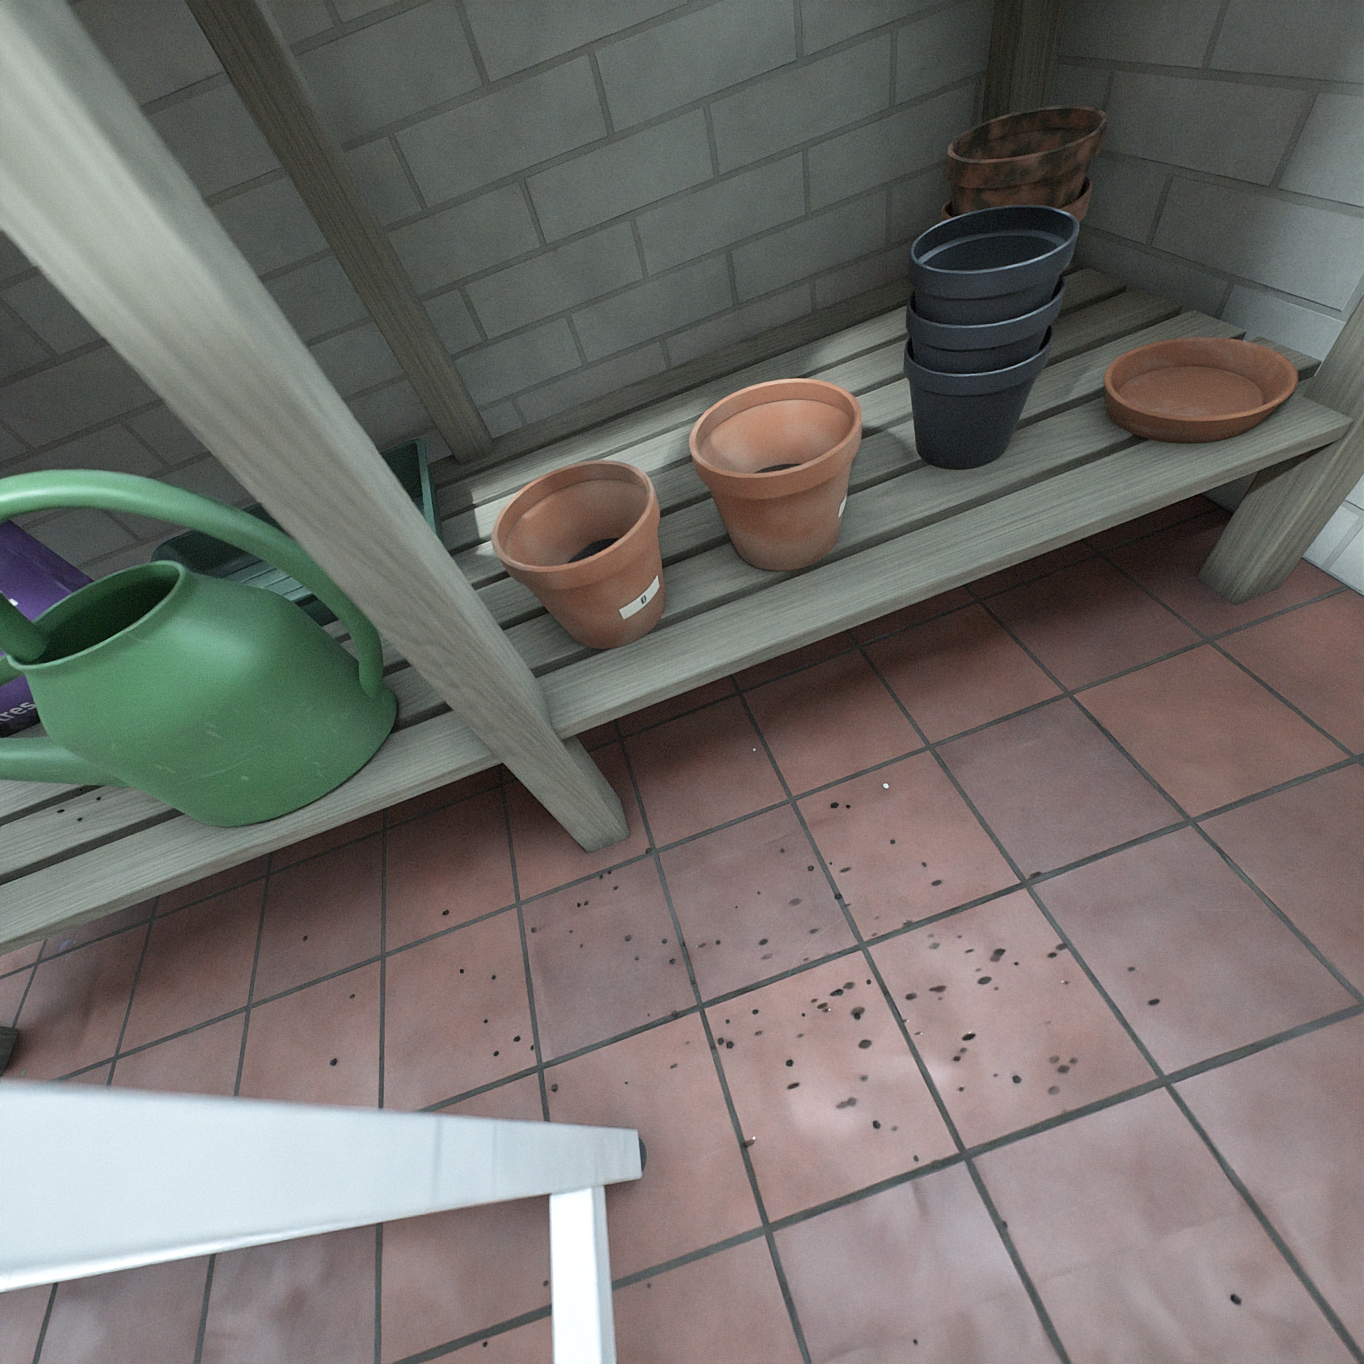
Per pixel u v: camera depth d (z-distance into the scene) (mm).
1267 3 522
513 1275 467
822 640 757
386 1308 474
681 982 562
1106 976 488
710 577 562
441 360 709
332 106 620
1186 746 578
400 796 509
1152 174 663
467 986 608
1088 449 542
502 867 677
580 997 576
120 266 226
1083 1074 457
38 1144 129
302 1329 479
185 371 254
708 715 732
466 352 815
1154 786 564
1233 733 575
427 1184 239
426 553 358
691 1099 507
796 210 799
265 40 503
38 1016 708
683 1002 552
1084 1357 378
